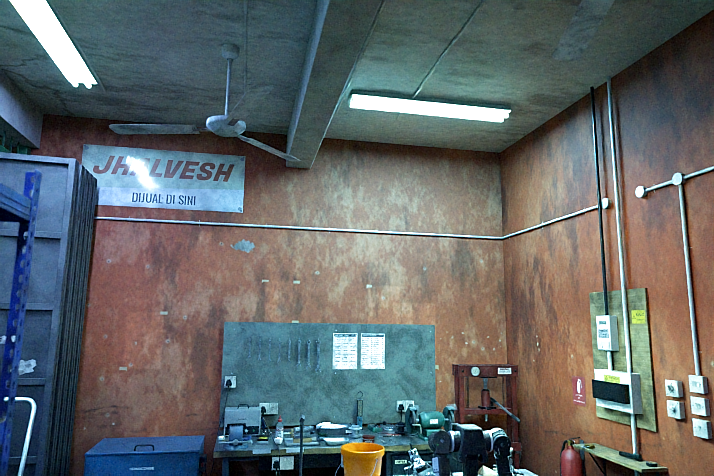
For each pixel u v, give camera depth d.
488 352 4.690
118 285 4.149
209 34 3.040
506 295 4.778
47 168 3.595
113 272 4.157
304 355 4.315
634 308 3.173
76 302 3.807
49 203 3.564
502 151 4.986
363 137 4.677
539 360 4.195
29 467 3.296
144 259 4.220
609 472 3.344
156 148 4.381
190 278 4.269
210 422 4.126
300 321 4.395
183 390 4.123
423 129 4.467
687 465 2.765
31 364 3.386
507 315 4.743
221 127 3.026
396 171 4.788
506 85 3.632
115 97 3.913
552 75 3.479
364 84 3.646
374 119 4.264
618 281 3.344
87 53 3.275
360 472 2.980
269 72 3.491
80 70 3.342
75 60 3.268
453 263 4.758
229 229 4.397
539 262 4.262
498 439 2.586
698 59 2.817
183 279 4.257
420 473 2.613
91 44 3.168
